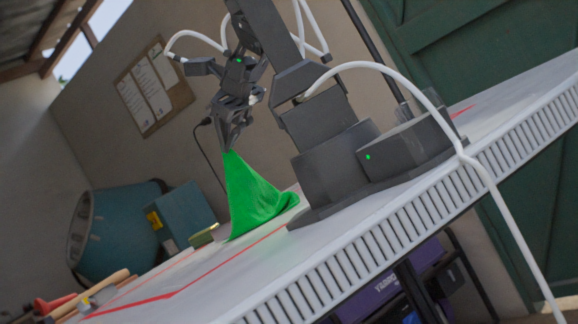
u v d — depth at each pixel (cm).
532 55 233.6
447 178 84.8
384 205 83.9
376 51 173.8
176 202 340.9
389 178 95.4
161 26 371.6
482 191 86.8
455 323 307.3
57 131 518.7
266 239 112.1
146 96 409.0
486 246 276.7
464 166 86.9
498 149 89.7
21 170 500.1
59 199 508.1
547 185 250.6
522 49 235.4
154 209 339.5
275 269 81.1
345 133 104.6
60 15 454.9
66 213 508.2
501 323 282.7
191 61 138.6
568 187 244.6
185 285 110.0
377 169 96.9
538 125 94.2
